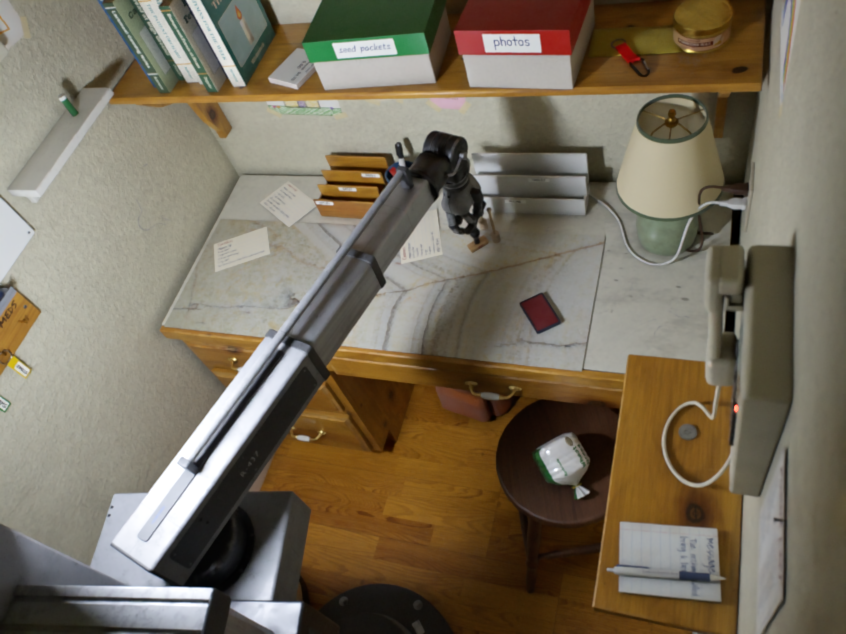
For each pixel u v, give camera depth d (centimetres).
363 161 186.7
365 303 130.2
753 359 63.1
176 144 185.5
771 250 68.8
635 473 100.4
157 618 90.4
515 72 127.5
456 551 208.6
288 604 110.8
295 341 120.0
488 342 156.5
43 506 156.2
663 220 142.9
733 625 87.3
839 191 48.5
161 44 150.9
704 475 98.0
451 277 169.0
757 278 67.5
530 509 164.0
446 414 234.4
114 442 174.2
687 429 101.9
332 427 210.2
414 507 219.2
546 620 192.6
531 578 190.6
